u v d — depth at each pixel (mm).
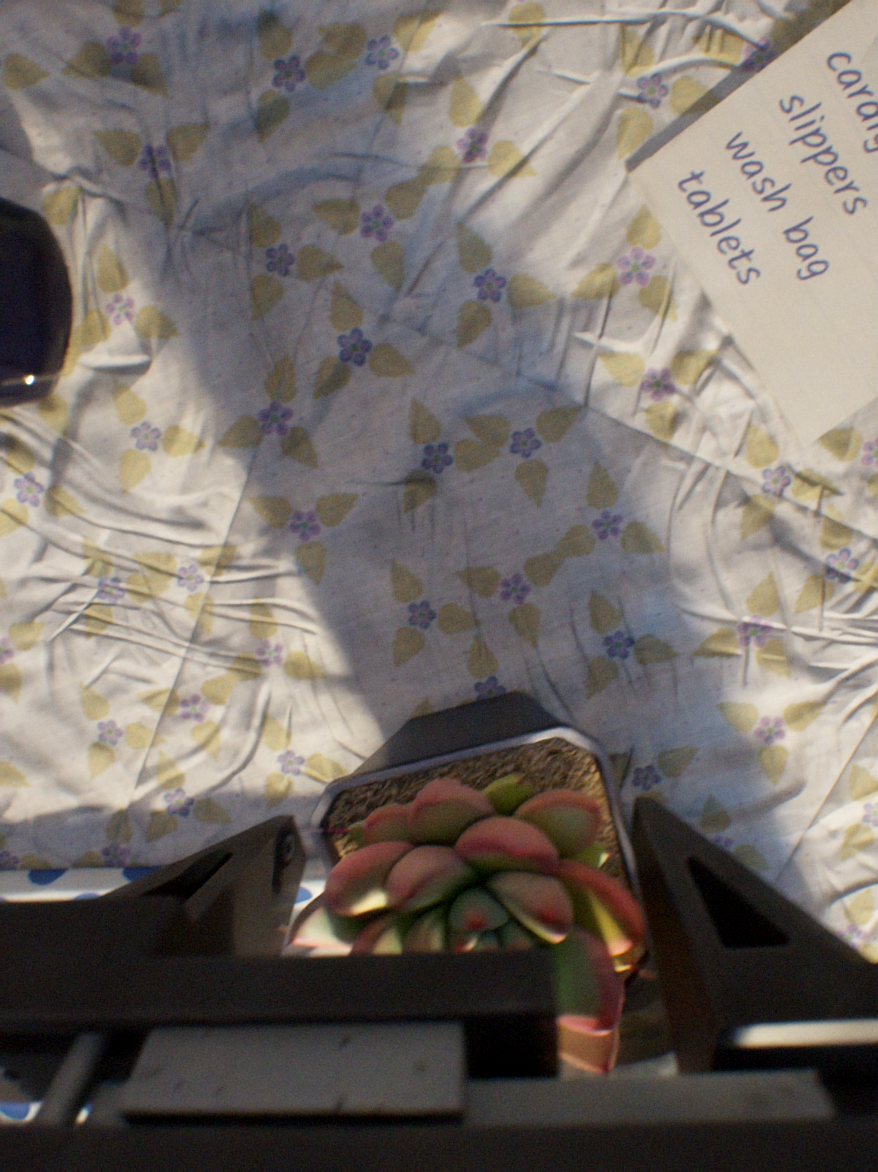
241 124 164
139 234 169
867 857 188
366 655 185
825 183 157
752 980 81
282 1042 61
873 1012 75
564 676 184
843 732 182
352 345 172
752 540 174
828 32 151
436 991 63
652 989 131
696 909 92
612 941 102
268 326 172
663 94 157
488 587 180
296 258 169
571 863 106
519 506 177
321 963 67
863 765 183
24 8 161
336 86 160
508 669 184
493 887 103
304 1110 56
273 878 109
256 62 160
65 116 165
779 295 162
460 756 121
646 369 168
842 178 156
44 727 195
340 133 162
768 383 165
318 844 126
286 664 187
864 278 160
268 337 172
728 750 185
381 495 177
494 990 62
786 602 177
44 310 154
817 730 182
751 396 168
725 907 99
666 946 101
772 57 155
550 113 159
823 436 169
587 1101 58
